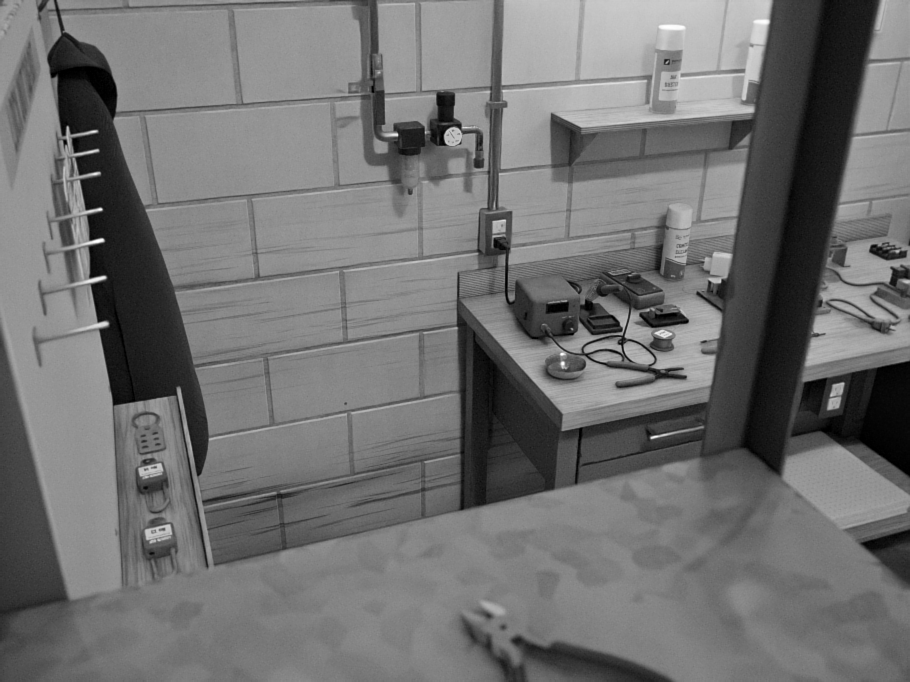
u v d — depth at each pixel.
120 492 1.200
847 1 0.441
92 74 1.469
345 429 2.375
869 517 2.559
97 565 0.807
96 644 0.420
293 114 1.973
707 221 2.500
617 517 0.507
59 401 0.719
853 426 2.961
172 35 1.820
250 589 0.454
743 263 0.508
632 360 2.006
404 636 0.426
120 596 0.449
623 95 2.233
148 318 1.554
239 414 2.245
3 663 0.410
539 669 0.408
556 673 0.406
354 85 1.892
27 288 0.637
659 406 1.887
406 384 2.381
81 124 1.442
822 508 2.544
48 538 0.431
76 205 1.062
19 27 0.880
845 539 0.491
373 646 0.420
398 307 2.271
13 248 0.600
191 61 1.854
